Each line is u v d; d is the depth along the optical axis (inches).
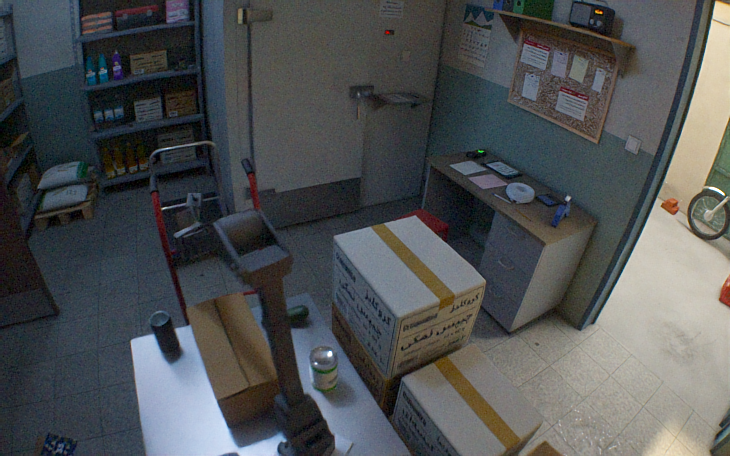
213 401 34.71
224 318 37.70
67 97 112.97
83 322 76.95
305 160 110.80
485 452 31.31
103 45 111.86
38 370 62.18
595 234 83.50
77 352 69.42
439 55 117.87
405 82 116.85
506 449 31.55
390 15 102.13
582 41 74.20
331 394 37.48
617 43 59.52
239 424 33.08
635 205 72.69
